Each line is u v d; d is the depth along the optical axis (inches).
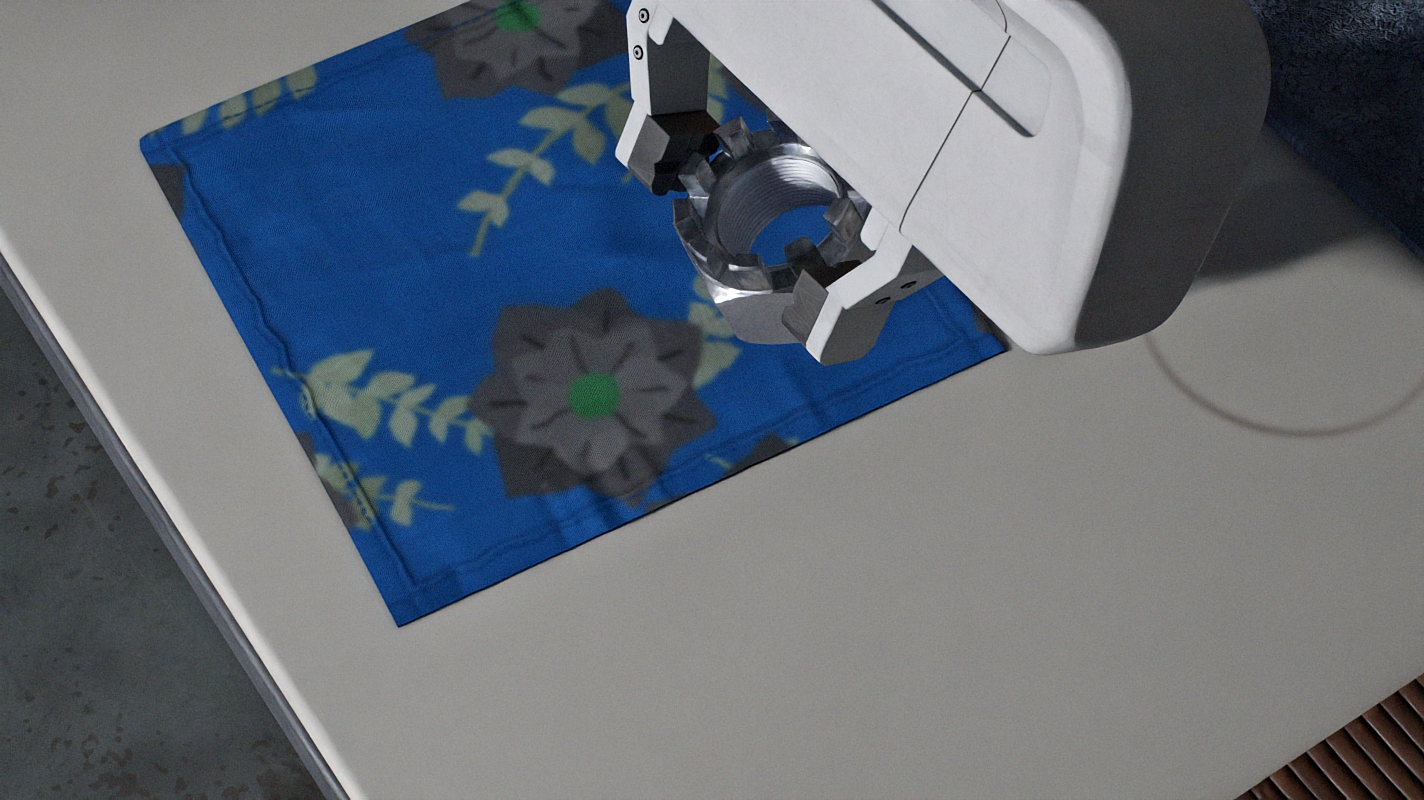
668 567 28.32
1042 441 29.00
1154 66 23.20
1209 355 29.50
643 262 30.16
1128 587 28.13
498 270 30.11
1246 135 24.14
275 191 30.68
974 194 24.56
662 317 29.80
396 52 31.64
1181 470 28.80
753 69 26.24
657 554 28.40
